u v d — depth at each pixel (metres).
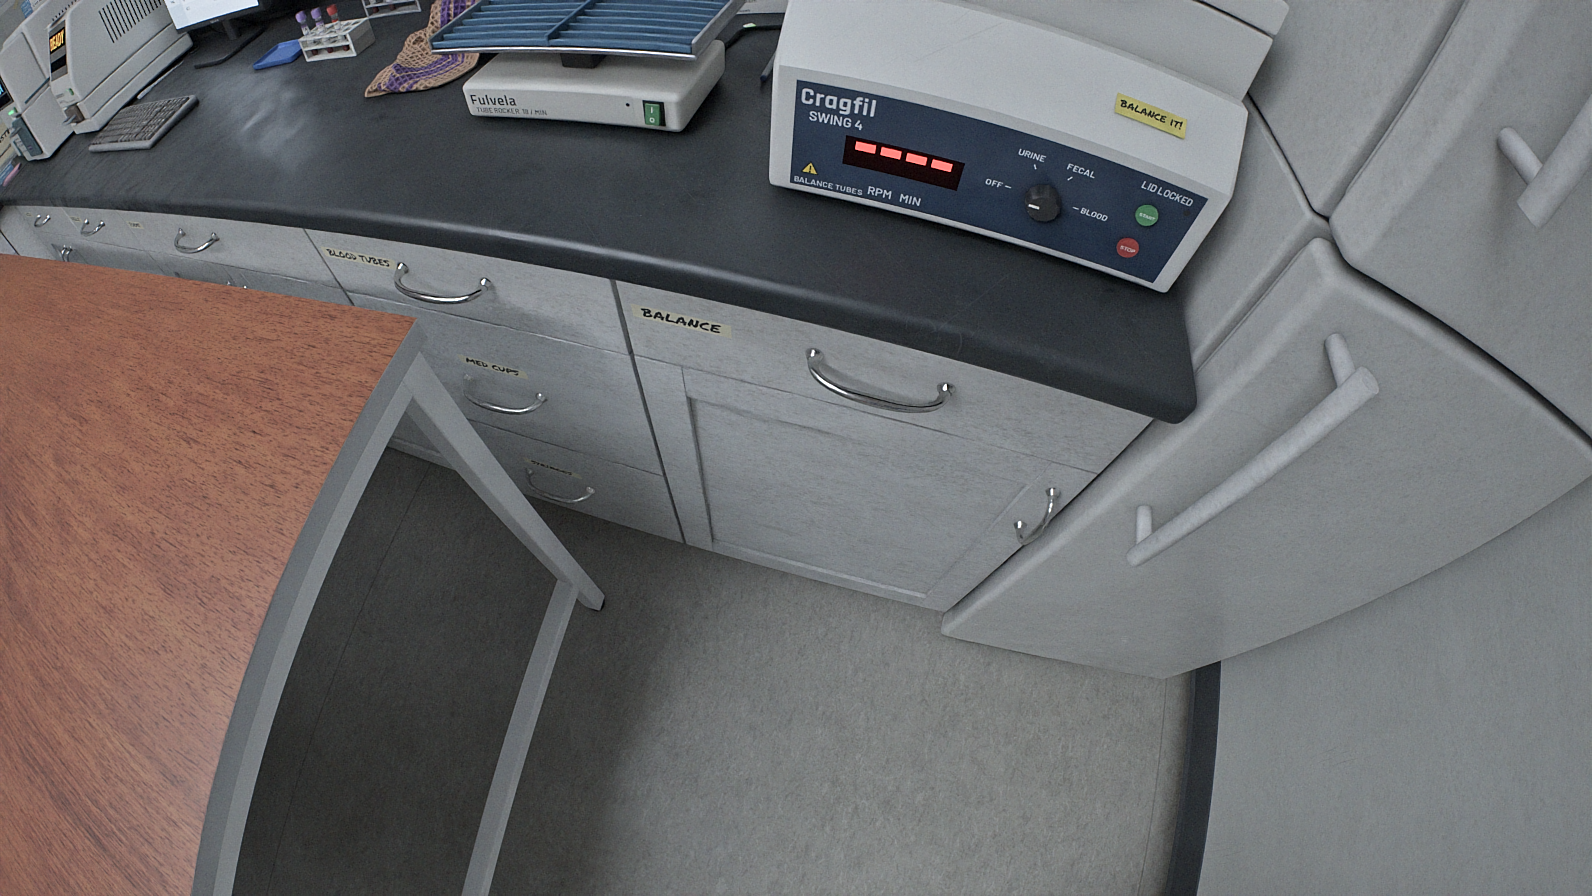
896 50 0.388
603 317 0.613
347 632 1.145
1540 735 0.303
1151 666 1.080
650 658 1.186
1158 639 0.934
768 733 1.127
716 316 0.567
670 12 0.513
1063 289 0.485
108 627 0.306
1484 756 0.387
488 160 0.539
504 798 0.844
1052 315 0.469
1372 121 0.248
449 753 1.049
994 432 0.606
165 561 0.344
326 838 0.912
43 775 0.219
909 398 0.597
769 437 0.754
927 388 0.576
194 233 0.662
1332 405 0.320
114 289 0.494
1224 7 0.307
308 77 0.672
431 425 0.557
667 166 0.535
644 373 0.687
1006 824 1.045
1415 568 0.526
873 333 0.478
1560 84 0.107
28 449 0.371
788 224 0.500
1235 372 0.409
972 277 0.483
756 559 1.154
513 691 1.128
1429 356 0.302
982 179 0.444
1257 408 0.420
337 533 0.428
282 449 0.404
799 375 0.614
